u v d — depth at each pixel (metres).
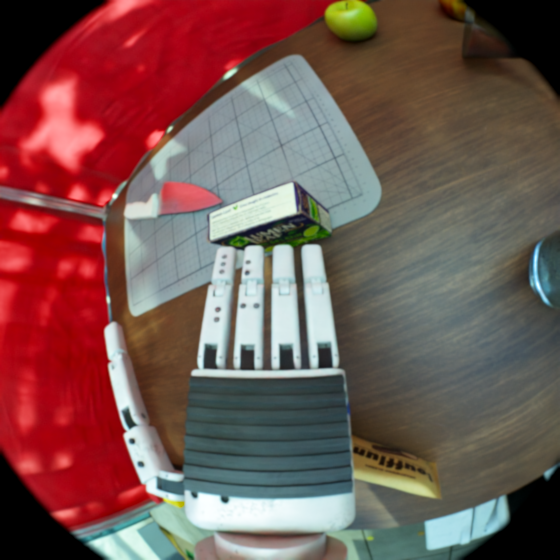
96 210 0.475
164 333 0.339
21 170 0.253
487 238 0.154
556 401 0.096
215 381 0.103
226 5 0.186
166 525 1.673
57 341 0.323
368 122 0.208
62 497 0.155
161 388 0.342
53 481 0.165
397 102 0.192
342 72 0.223
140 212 0.365
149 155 0.419
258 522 0.065
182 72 0.286
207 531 1.293
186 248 0.317
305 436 0.089
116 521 0.199
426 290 0.180
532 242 0.129
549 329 0.115
